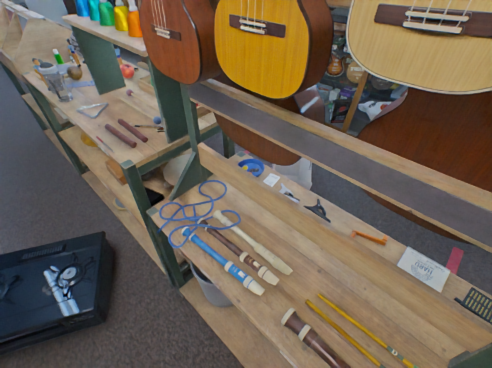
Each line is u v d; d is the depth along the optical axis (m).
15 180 2.125
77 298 1.226
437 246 1.595
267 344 1.154
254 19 0.390
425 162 0.522
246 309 0.719
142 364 1.195
